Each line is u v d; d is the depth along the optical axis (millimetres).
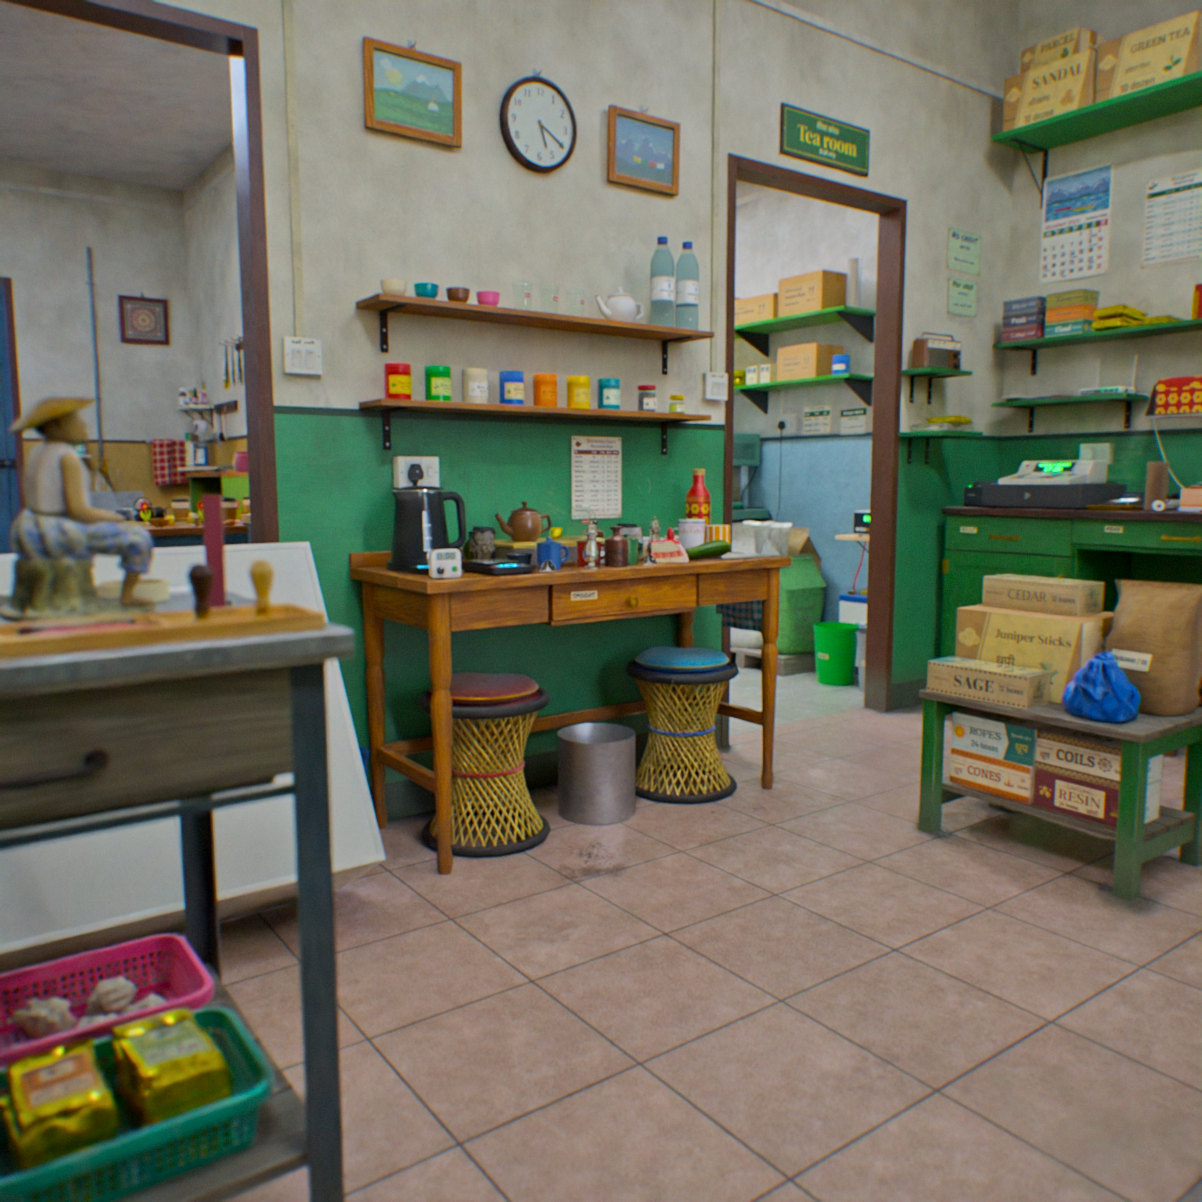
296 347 2530
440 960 2006
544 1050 1688
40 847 1765
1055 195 4181
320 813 1061
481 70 2790
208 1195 1038
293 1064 1649
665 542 2797
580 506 3126
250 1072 1158
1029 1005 1828
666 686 2950
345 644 1028
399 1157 1422
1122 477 4043
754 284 5640
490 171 2836
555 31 2919
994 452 4449
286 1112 1168
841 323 5155
